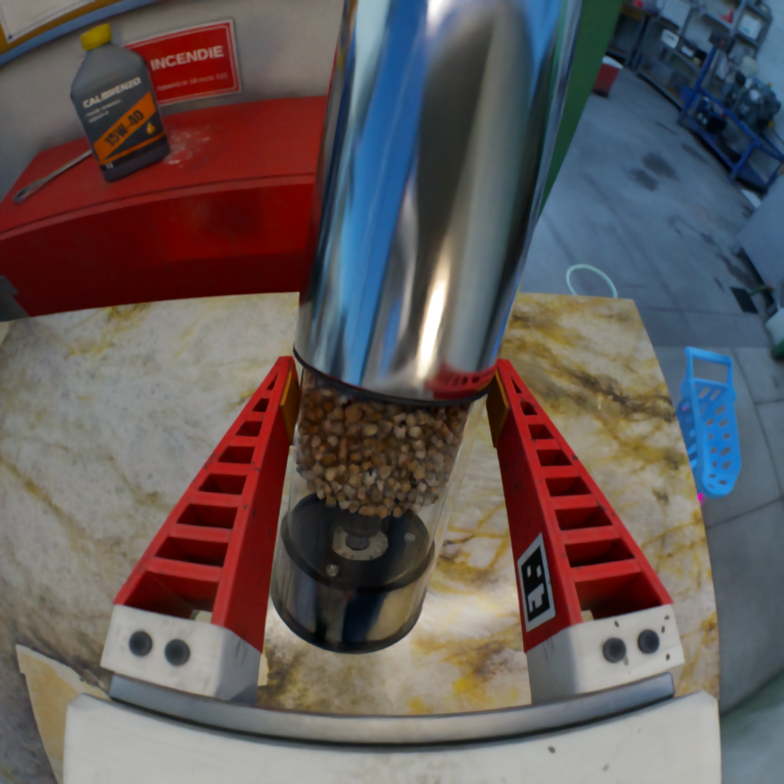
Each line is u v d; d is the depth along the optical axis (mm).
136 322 418
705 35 2426
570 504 75
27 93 409
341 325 84
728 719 754
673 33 2616
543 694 60
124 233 479
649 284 1629
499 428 104
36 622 262
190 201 457
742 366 1473
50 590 280
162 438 361
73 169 484
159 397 379
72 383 378
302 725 51
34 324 410
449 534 341
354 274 79
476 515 349
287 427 104
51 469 334
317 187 82
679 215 1954
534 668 67
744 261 1860
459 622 307
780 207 1397
